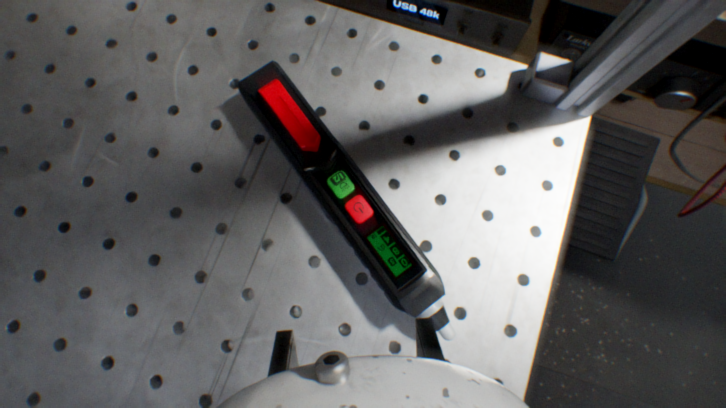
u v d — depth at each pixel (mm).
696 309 967
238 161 226
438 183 224
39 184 223
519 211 220
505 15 377
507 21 380
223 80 237
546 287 211
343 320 207
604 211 941
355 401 68
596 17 372
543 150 228
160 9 248
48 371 202
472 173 225
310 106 212
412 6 402
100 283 211
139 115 232
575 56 387
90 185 230
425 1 390
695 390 927
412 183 224
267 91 203
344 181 199
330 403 68
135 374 201
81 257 214
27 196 221
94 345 204
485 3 382
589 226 946
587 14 373
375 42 243
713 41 315
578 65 215
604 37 193
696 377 934
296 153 203
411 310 187
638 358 942
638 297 973
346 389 71
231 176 224
